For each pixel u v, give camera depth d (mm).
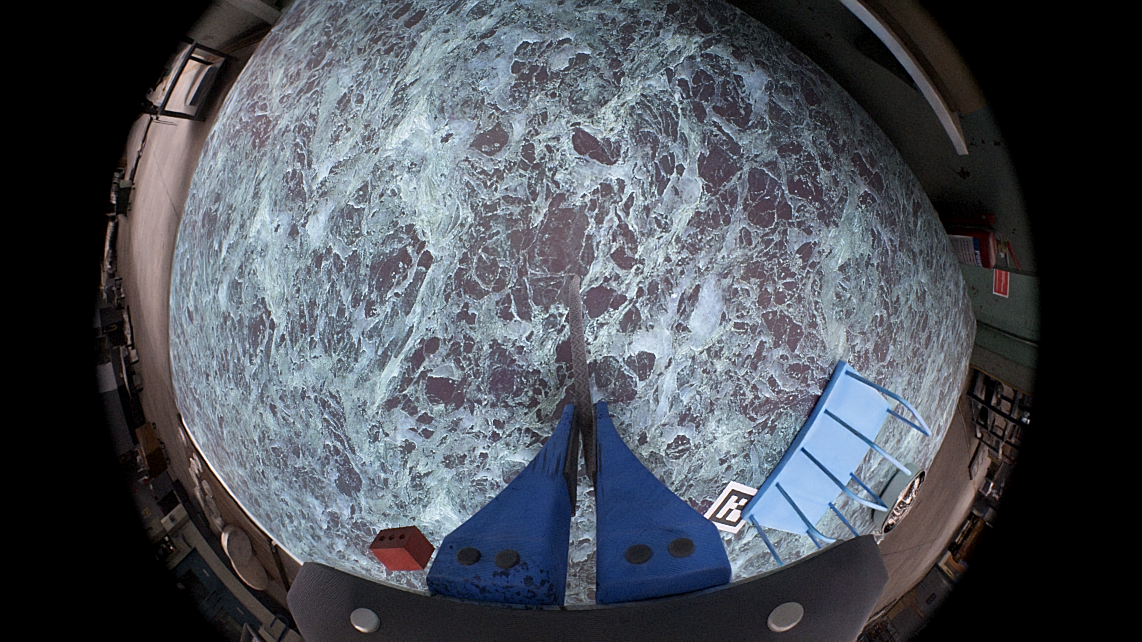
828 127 326
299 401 397
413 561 373
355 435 400
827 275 356
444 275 367
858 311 361
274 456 417
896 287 354
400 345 380
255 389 399
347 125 341
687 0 305
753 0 468
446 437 395
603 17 317
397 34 320
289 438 409
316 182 353
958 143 139
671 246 358
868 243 347
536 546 56
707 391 380
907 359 369
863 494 407
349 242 364
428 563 433
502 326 374
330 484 417
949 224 465
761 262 357
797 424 385
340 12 304
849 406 362
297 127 340
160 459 1299
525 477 81
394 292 371
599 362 377
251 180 350
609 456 87
